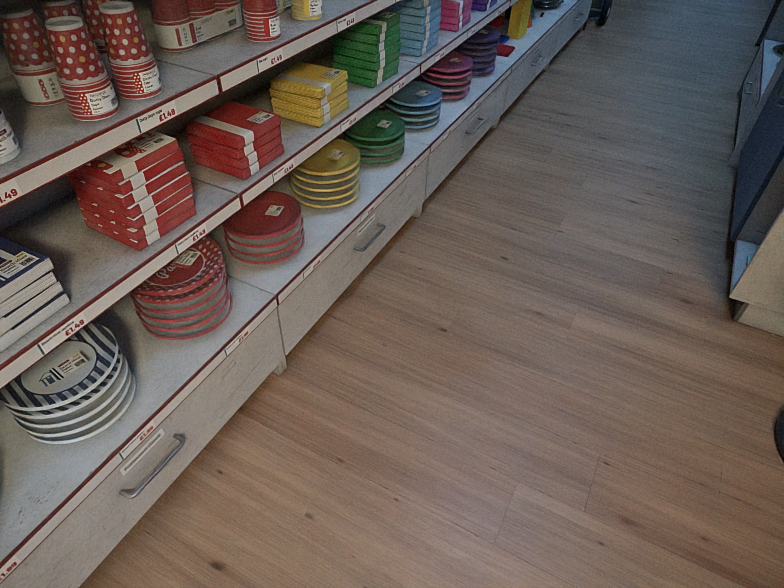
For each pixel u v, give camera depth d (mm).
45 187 1213
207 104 1558
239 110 1375
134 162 1023
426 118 2159
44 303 959
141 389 1231
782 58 2388
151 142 1075
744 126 2688
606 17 4341
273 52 1218
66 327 977
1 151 812
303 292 1609
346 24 1436
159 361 1291
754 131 2491
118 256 1105
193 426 1338
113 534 1204
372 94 1726
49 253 1106
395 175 1944
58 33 844
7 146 818
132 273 1073
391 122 1987
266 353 1537
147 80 988
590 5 4144
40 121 927
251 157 1322
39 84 944
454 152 2425
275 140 1388
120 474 1156
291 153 1435
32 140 878
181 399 1249
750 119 2584
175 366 1282
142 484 1186
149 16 1297
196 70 1117
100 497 1125
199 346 1329
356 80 1772
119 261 1094
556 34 3443
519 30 3028
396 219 2076
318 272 1651
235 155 1287
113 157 1029
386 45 1724
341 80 1568
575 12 3734
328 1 1494
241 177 1328
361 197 1833
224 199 1267
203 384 1315
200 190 1293
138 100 999
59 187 1243
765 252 1738
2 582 971
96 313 1027
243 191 1295
